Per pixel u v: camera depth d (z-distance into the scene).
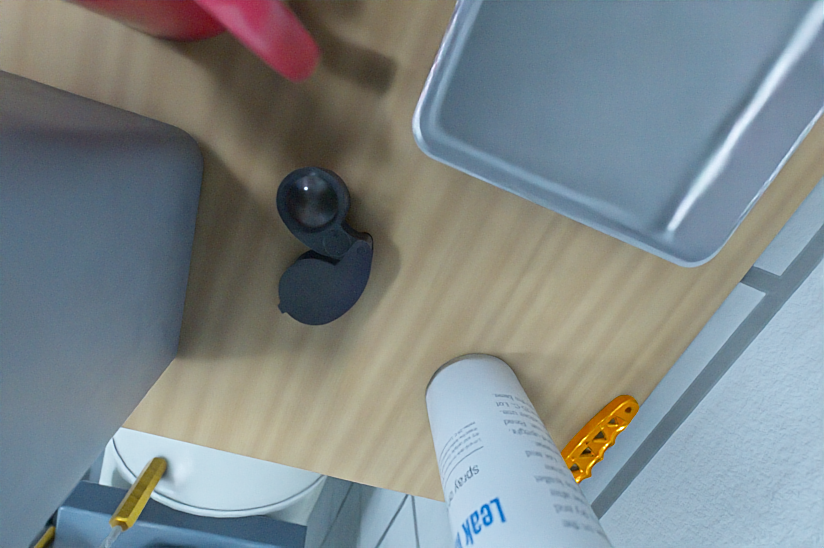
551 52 0.169
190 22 0.137
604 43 0.169
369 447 0.255
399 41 0.166
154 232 0.144
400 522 0.556
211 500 0.438
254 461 0.463
